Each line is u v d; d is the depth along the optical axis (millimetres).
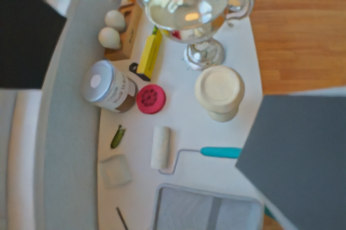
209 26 248
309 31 1043
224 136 388
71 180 395
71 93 414
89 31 466
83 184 434
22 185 268
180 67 452
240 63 406
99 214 445
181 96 436
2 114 296
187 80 439
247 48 407
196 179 388
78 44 428
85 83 388
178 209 355
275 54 1102
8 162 299
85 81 389
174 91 444
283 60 1078
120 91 395
